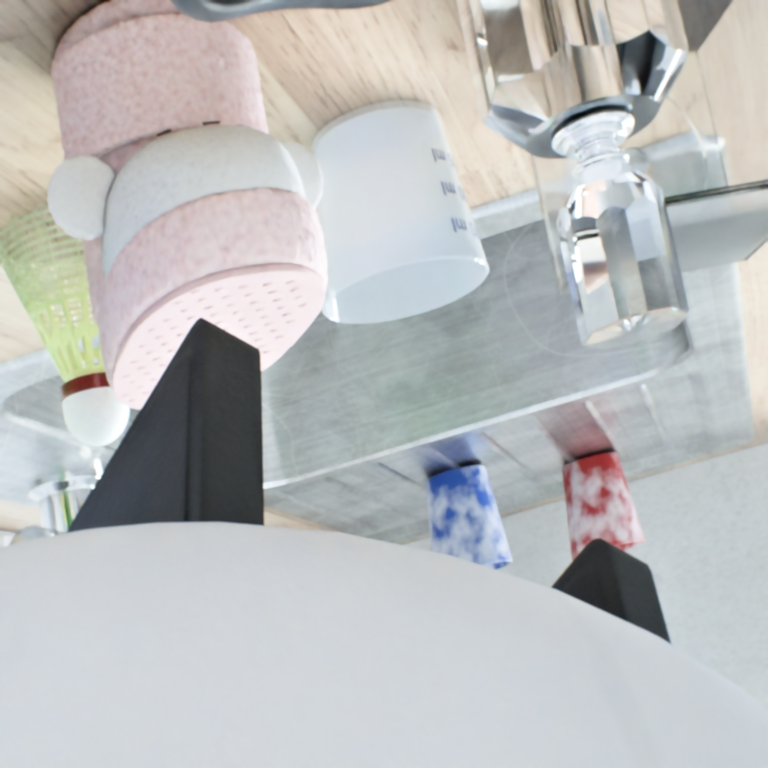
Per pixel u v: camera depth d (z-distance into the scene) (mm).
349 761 54
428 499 1339
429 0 495
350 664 58
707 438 1494
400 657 59
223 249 380
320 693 56
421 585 64
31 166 544
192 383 88
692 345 1064
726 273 889
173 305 390
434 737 56
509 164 652
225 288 387
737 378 1200
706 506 1608
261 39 494
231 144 393
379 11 494
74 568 61
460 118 593
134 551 62
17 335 715
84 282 583
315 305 418
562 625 65
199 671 56
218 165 388
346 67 527
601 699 62
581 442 1361
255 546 64
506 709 59
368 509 1437
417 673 58
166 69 434
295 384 1194
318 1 309
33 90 491
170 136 404
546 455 1383
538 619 65
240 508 81
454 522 1312
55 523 982
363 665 58
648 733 62
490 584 66
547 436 1278
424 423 1165
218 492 81
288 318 424
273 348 448
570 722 60
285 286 396
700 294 929
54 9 447
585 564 105
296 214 391
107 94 434
